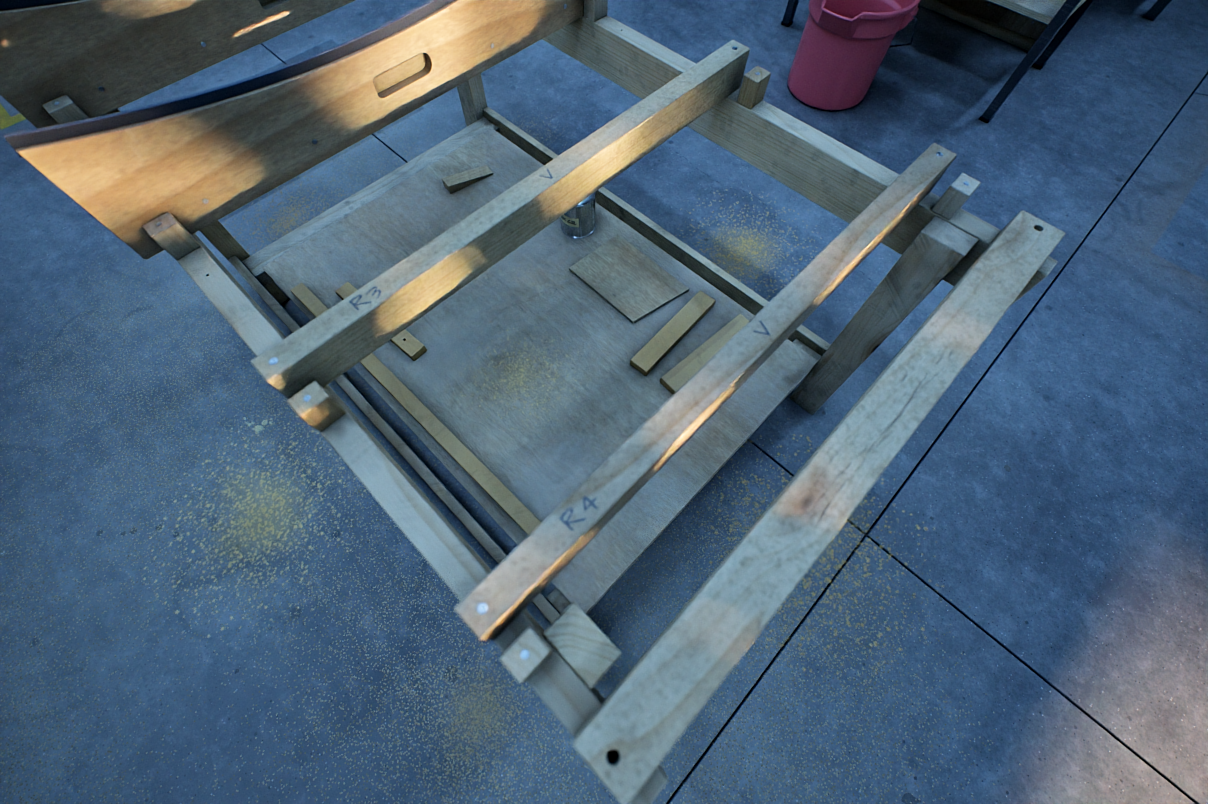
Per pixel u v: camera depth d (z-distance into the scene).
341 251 1.183
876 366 1.254
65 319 1.316
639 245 1.191
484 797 0.872
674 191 1.524
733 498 1.106
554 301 1.119
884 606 1.008
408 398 0.990
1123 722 0.921
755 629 0.453
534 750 0.902
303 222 1.466
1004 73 1.784
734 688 0.945
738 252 1.416
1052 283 1.375
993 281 0.628
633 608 1.006
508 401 1.009
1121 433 1.174
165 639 0.981
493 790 0.876
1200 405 1.206
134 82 0.831
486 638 0.444
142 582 1.028
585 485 0.486
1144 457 1.148
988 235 0.713
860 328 0.916
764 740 0.909
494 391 1.019
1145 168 1.569
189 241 0.687
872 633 0.986
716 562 1.046
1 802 0.869
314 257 1.175
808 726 0.918
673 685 0.434
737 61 0.801
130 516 1.088
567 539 0.463
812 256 1.411
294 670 0.958
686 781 0.883
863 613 1.002
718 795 0.873
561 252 1.182
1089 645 0.977
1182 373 1.245
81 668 0.959
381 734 0.913
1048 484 1.120
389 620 0.997
